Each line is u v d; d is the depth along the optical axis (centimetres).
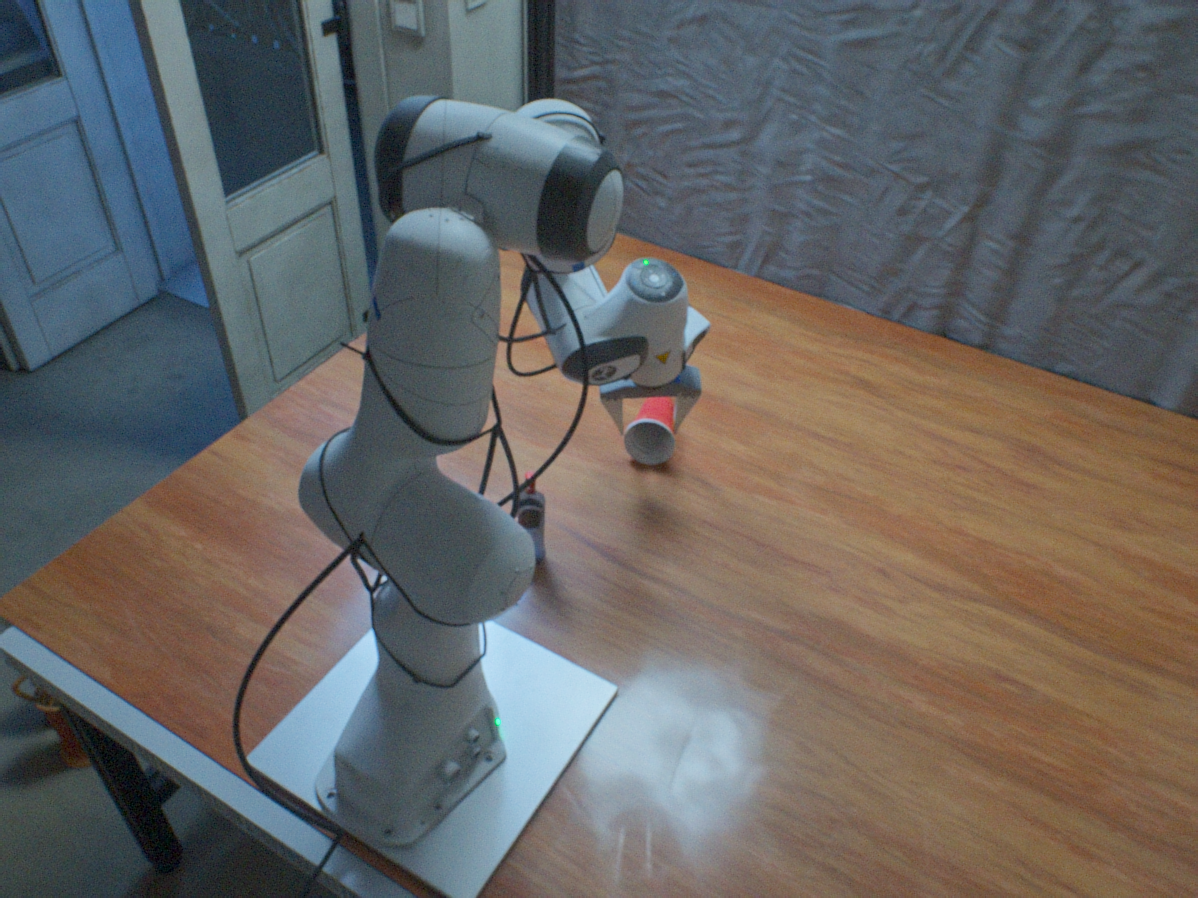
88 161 272.3
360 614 126.4
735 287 188.8
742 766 111.6
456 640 95.9
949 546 138.6
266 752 110.0
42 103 253.5
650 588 131.1
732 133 177.7
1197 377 158.2
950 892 101.4
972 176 159.3
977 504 145.3
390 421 80.4
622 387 132.8
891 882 102.0
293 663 120.4
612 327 114.6
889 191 168.2
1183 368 159.0
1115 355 163.7
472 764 108.6
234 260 213.0
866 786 110.2
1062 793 110.3
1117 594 132.8
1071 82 144.4
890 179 167.0
